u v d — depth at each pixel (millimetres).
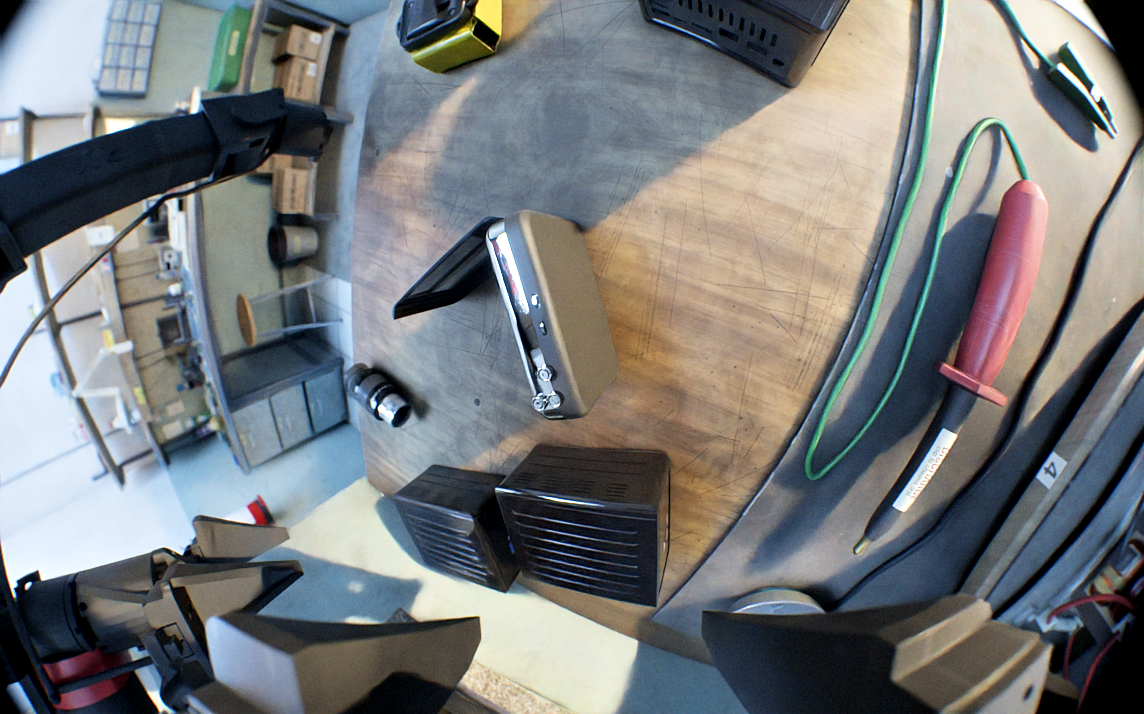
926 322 129
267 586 131
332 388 1934
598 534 200
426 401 332
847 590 192
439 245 266
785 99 134
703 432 219
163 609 69
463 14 149
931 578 151
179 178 163
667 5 119
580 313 181
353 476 1789
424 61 189
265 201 1555
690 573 260
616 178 193
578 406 162
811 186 145
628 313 217
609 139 186
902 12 74
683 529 249
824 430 177
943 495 140
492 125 213
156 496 1054
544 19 170
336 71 1324
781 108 137
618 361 231
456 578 366
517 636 313
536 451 267
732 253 178
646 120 172
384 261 300
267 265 1739
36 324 68
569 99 186
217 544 161
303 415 1762
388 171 266
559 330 155
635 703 252
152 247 998
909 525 157
